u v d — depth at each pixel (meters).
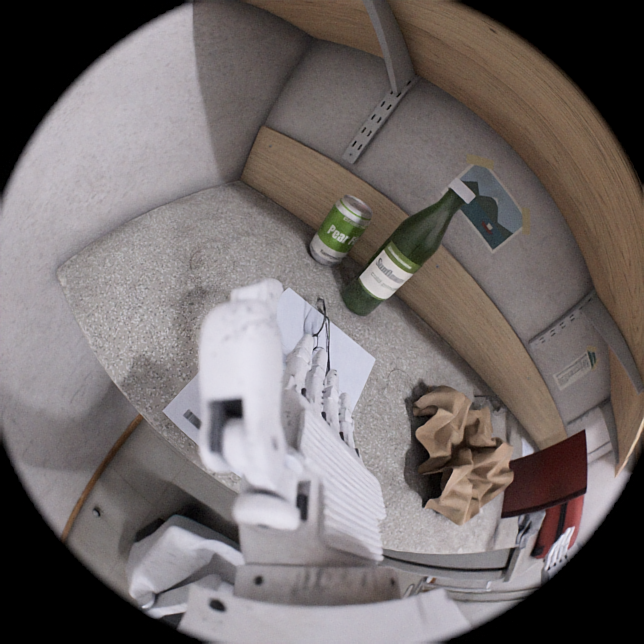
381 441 0.268
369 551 0.050
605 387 0.263
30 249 0.080
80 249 0.181
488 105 0.134
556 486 0.186
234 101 0.238
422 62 0.131
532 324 0.358
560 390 0.380
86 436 0.344
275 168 0.400
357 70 0.221
